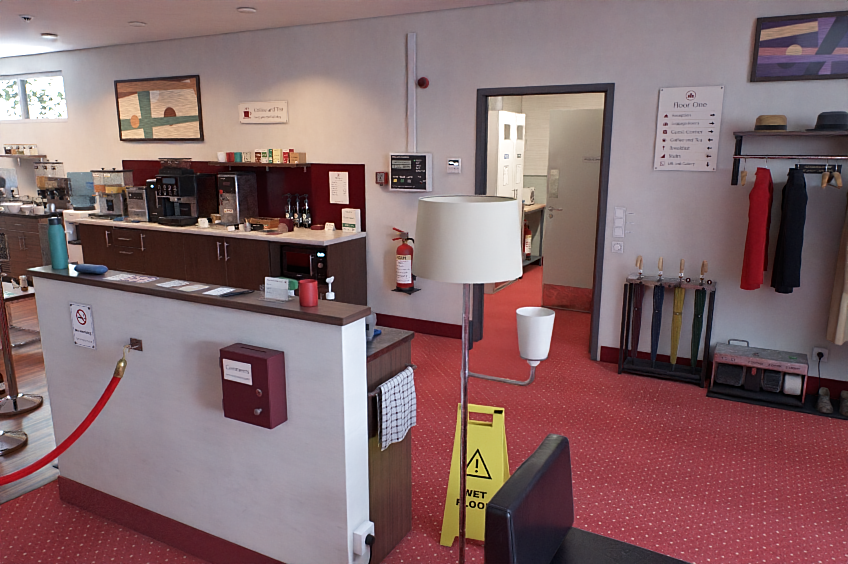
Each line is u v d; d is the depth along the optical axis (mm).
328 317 2079
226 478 2499
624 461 3476
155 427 2650
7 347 4094
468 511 2716
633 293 4726
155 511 2765
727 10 4209
